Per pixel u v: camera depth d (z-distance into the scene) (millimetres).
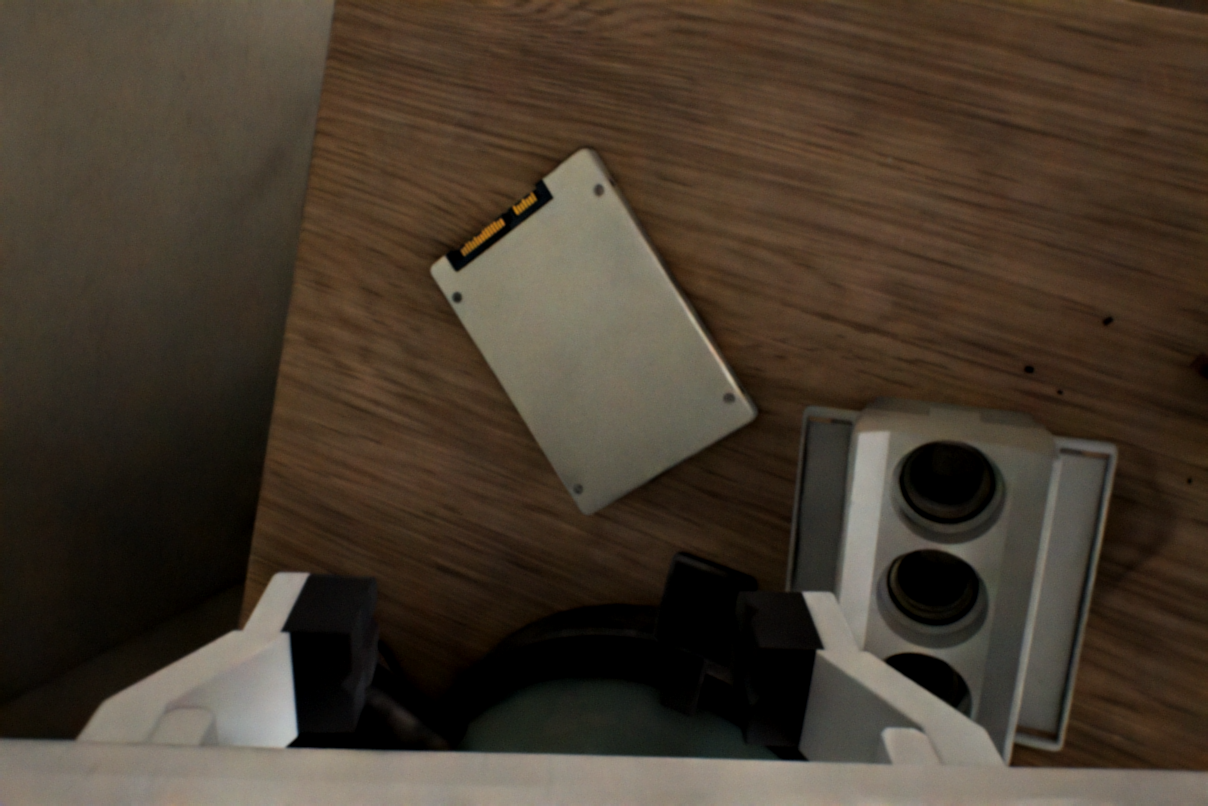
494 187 311
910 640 231
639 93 288
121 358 682
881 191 271
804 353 287
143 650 783
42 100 558
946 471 249
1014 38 252
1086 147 251
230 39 677
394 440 344
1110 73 246
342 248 335
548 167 303
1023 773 101
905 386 279
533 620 340
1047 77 251
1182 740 274
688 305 291
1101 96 248
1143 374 258
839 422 246
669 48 283
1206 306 249
